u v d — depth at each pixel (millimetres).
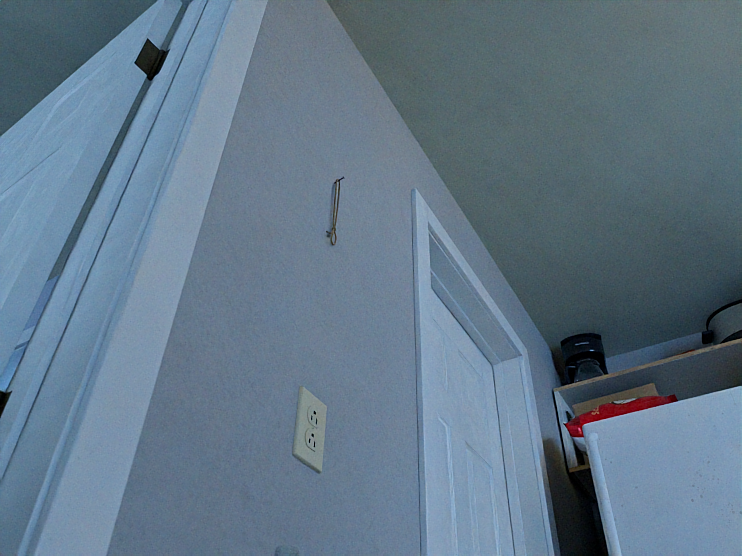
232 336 873
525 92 1890
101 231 822
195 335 808
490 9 1706
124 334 684
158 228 788
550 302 2599
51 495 557
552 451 2251
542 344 2715
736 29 1723
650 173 2098
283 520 838
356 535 978
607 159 2062
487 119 1963
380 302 1354
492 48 1789
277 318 986
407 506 1156
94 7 1729
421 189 1896
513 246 2367
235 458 797
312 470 934
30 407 654
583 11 1702
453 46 1788
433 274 1935
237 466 795
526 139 2014
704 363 2379
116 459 621
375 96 1803
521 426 2092
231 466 786
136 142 944
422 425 1303
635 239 2323
